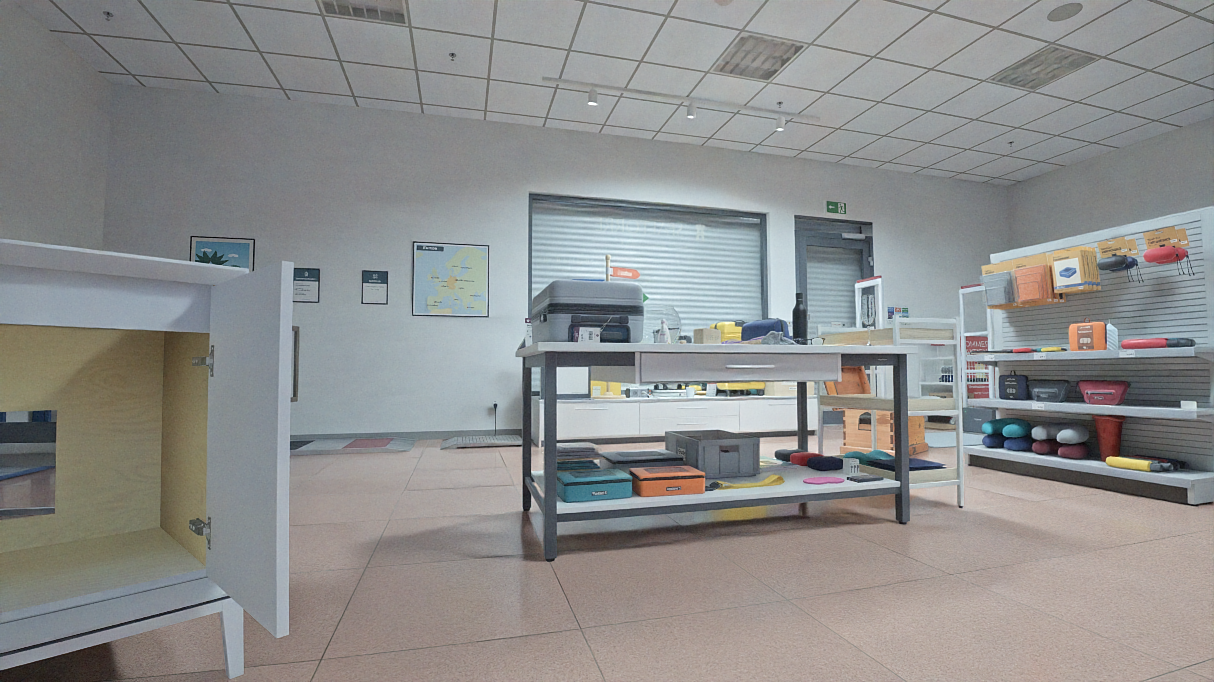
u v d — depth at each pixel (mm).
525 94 4921
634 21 3879
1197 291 2607
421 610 1446
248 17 3748
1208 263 2563
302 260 4914
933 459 3850
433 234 5239
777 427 5207
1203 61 4197
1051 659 1155
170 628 1311
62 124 3962
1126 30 3849
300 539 2052
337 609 1445
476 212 5359
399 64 4401
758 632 1320
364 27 3905
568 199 5686
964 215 7074
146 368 1406
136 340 1391
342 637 1290
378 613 1425
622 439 4845
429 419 5156
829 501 2649
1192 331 2635
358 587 1598
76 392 1294
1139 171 5773
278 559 857
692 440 2371
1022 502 2561
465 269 5303
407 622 1375
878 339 2518
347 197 5041
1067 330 3227
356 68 4446
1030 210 6989
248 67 4384
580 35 4044
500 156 5447
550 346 1826
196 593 1069
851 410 4112
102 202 4471
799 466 2627
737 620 1386
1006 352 3382
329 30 3926
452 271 5269
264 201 4846
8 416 3507
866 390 4649
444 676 1128
